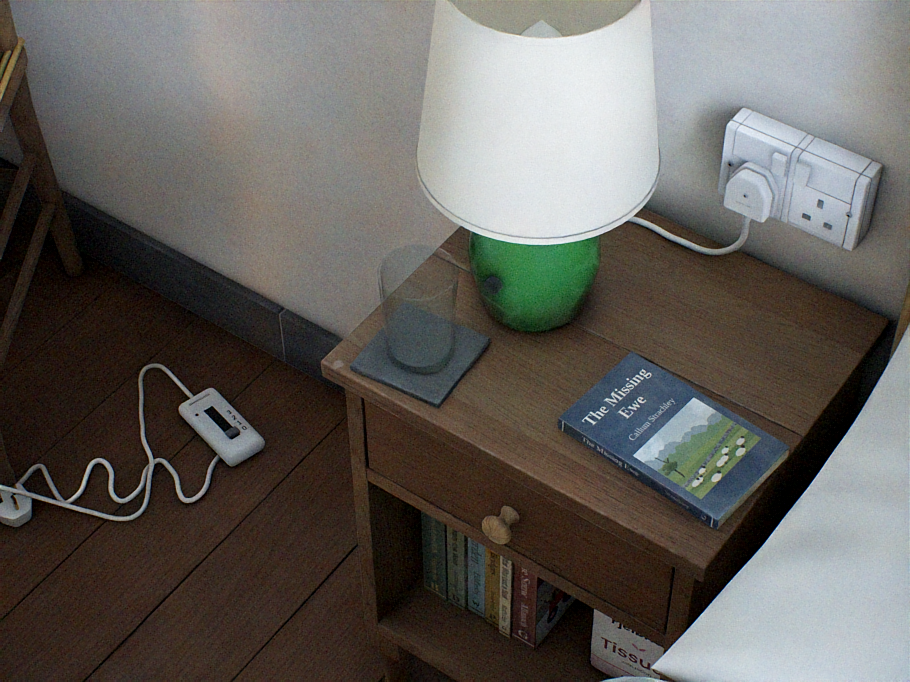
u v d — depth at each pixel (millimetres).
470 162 1480
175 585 2192
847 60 1553
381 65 1943
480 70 1418
